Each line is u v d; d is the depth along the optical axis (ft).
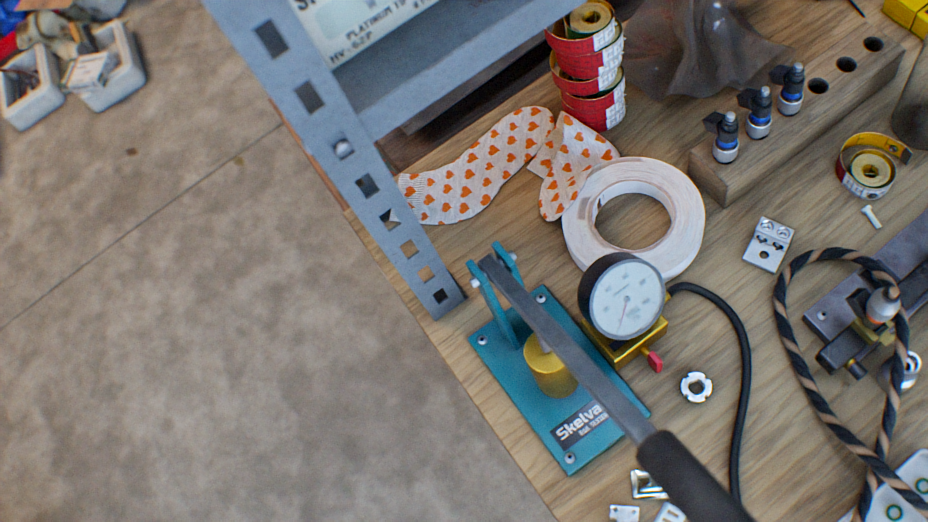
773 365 1.993
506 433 2.082
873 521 1.737
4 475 5.726
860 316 1.801
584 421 2.020
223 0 1.085
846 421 1.876
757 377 1.988
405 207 1.760
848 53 2.225
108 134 7.300
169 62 7.583
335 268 5.895
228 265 6.158
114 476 5.491
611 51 2.123
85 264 6.570
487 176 2.486
